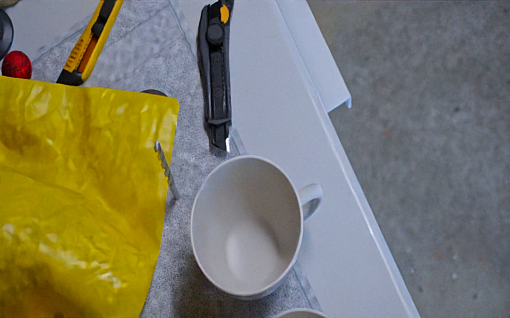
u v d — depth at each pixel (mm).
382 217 1895
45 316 996
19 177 1005
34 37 1120
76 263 961
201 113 1059
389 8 2038
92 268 964
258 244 997
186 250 1011
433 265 1853
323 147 1034
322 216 1010
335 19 2045
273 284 910
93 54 1088
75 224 981
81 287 960
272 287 914
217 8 1094
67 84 1080
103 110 1050
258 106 1059
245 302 986
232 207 995
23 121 1054
